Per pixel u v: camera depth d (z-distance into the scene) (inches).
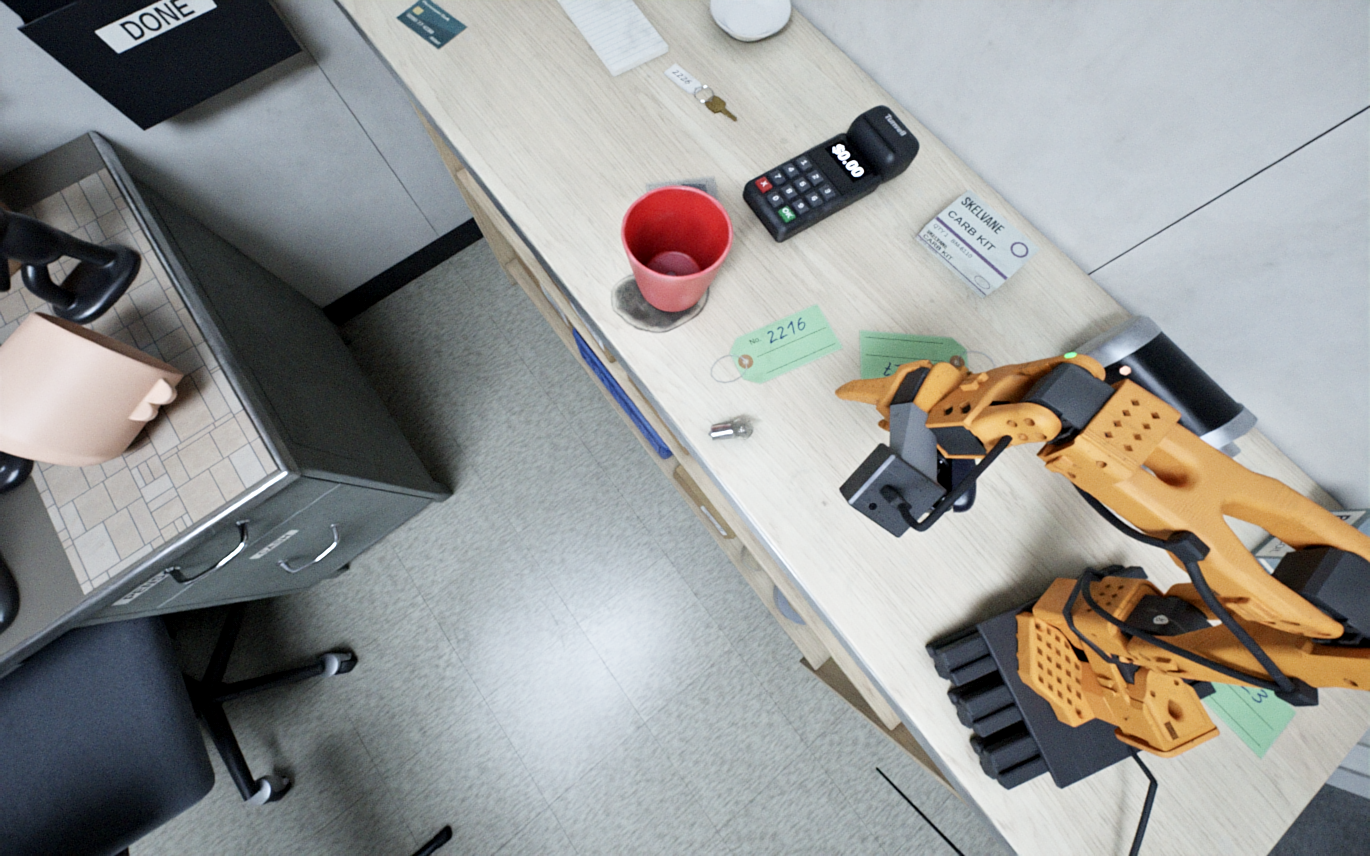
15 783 31.97
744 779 48.05
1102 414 9.58
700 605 52.15
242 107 36.55
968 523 19.14
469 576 52.68
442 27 25.39
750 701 49.83
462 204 57.13
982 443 11.21
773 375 20.62
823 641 33.23
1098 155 19.18
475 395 57.94
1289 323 17.56
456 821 46.91
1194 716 13.63
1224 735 17.32
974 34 20.15
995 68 20.26
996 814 16.63
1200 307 19.45
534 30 25.44
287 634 51.02
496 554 53.30
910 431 11.90
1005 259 21.04
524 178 23.08
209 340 28.46
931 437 12.14
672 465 51.28
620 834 46.77
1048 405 9.93
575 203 22.75
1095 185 19.87
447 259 62.60
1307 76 14.04
